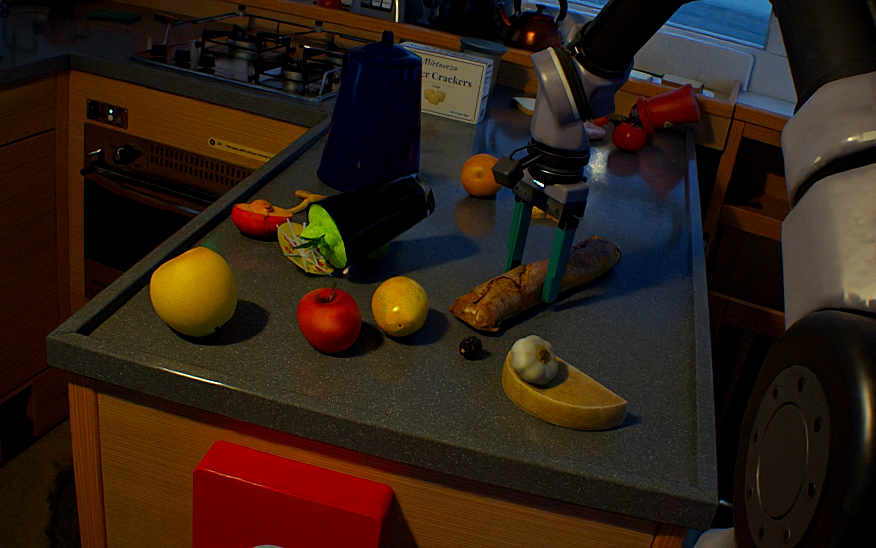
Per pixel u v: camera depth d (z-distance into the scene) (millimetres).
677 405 884
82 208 1900
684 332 1040
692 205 1445
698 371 926
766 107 2120
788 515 314
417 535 808
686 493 725
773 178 2261
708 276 3040
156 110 1735
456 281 1069
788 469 323
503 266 1131
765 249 2915
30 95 1692
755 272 2955
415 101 1266
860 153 369
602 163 1632
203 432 809
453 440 747
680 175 1650
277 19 2250
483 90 1707
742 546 356
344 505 755
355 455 784
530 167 965
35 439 2018
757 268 2948
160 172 1777
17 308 1840
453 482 776
